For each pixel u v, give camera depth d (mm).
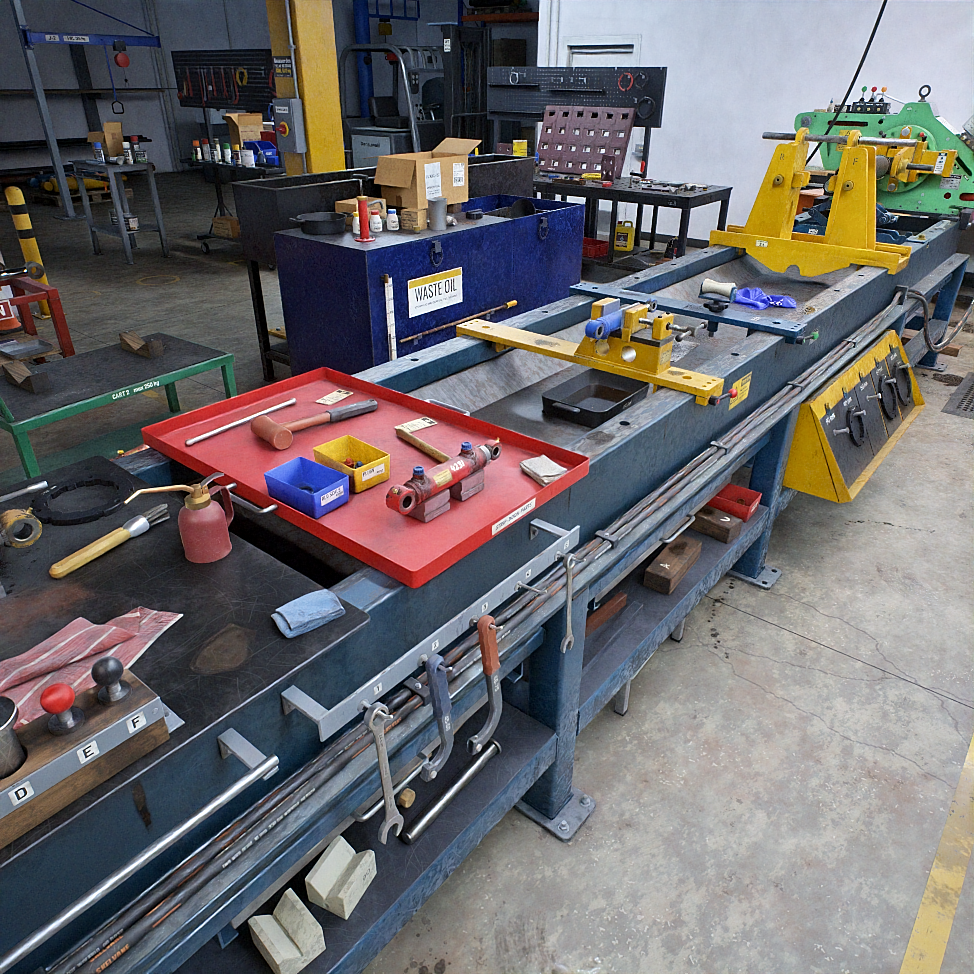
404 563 1345
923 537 3244
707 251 3757
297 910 1367
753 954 1700
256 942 1357
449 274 4174
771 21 7324
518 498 1553
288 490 1481
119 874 855
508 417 2299
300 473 1593
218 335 5671
